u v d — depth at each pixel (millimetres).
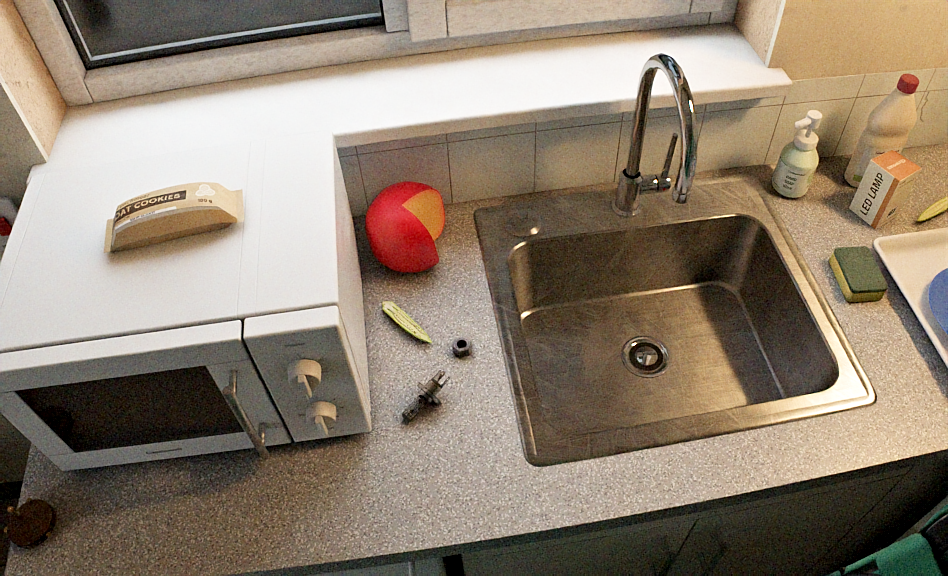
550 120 1157
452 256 1244
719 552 1152
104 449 966
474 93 1167
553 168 1295
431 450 1018
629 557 1218
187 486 995
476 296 1187
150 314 845
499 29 1204
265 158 1013
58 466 984
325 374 897
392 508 966
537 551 1117
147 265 895
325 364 881
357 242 1219
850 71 1213
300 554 929
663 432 1016
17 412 869
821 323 1119
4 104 1024
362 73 1218
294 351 852
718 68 1189
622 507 952
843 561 1530
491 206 1309
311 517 961
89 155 1122
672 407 1234
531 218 1278
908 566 474
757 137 1304
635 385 1265
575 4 1186
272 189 971
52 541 945
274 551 933
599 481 977
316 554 929
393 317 1153
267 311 842
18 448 1755
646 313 1361
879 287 1121
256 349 839
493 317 1159
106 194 984
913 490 1222
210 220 907
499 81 1185
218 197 910
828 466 969
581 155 1281
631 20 1248
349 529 949
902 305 1135
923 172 1331
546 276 1323
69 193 990
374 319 1167
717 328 1332
